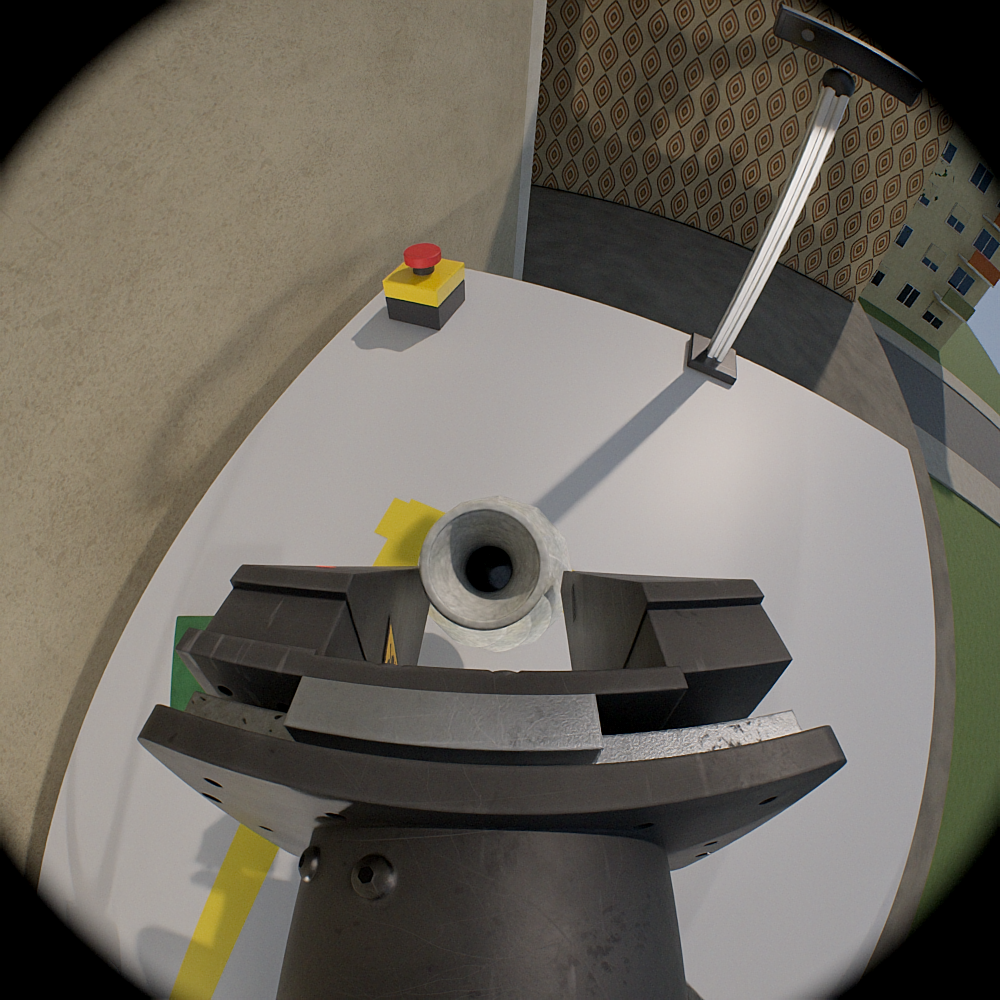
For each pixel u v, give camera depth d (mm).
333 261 467
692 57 1249
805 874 174
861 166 1278
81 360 206
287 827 50
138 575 328
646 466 346
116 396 253
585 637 112
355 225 471
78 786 176
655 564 302
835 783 209
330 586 67
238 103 212
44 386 180
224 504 313
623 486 335
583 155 2095
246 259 334
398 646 104
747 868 185
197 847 179
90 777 184
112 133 131
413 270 389
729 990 128
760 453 361
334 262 470
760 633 60
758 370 424
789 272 2111
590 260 1851
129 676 234
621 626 79
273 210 332
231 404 402
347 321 558
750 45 1024
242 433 436
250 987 123
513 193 967
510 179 902
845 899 152
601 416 371
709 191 1971
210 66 160
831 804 201
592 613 105
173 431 332
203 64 153
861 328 1886
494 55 515
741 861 189
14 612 181
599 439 357
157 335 273
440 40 375
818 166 191
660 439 361
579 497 328
